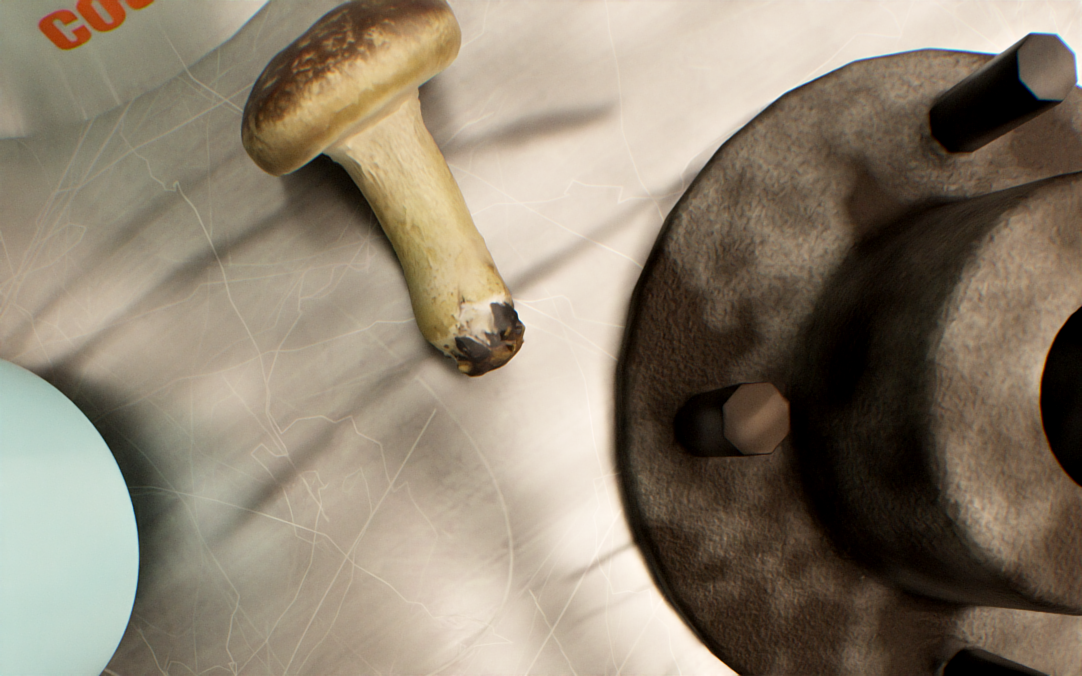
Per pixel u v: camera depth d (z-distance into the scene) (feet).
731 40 0.462
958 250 0.345
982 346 0.343
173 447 0.524
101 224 0.495
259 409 0.518
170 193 0.490
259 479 0.528
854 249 0.448
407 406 0.516
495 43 0.467
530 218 0.490
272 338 0.509
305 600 0.544
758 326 0.465
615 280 0.496
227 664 0.555
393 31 0.376
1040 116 0.433
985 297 0.338
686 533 0.495
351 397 0.515
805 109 0.440
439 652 0.550
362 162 0.425
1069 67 0.353
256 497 0.530
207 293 0.503
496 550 0.534
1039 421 0.349
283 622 0.548
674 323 0.469
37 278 0.503
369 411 0.517
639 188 0.484
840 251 0.452
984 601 0.421
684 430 0.464
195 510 0.533
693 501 0.490
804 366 0.455
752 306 0.463
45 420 0.407
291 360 0.511
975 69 0.430
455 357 0.469
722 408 0.397
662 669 0.548
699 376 0.474
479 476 0.524
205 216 0.493
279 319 0.506
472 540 0.533
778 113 0.442
